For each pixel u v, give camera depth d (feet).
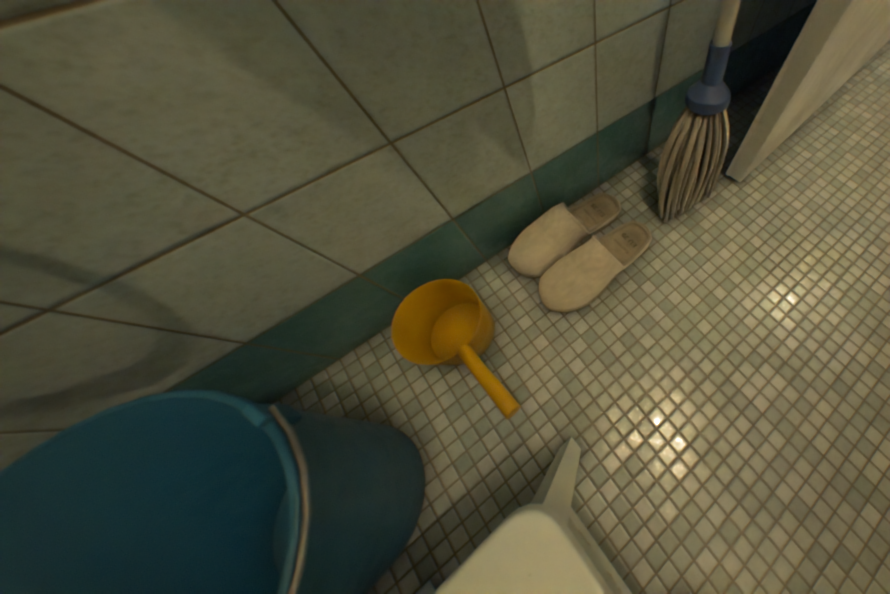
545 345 1.749
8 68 0.558
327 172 1.017
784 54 2.785
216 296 1.059
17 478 0.796
